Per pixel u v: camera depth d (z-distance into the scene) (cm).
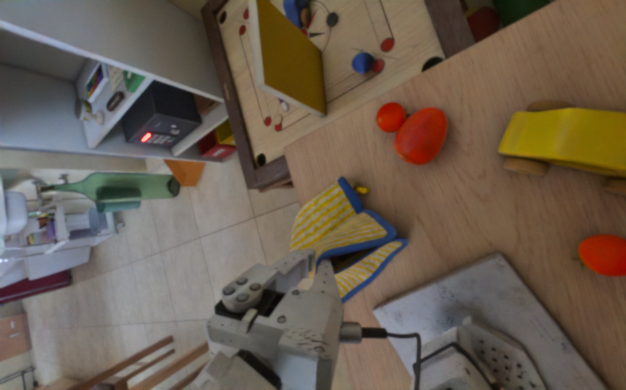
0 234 148.9
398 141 25.7
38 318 457.2
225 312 12.7
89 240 282.8
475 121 25.8
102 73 81.2
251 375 8.7
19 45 78.7
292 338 10.9
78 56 88.0
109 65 80.7
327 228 30.0
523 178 24.0
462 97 26.2
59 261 264.5
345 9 58.1
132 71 64.6
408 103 29.1
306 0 61.5
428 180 28.5
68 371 375.0
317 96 58.5
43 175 166.9
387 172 30.9
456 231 27.3
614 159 16.7
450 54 46.1
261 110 73.7
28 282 303.7
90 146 94.8
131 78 70.1
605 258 19.2
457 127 26.6
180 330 199.4
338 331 12.1
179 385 143.4
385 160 30.9
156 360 193.6
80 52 55.4
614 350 21.5
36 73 89.3
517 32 23.6
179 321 199.4
